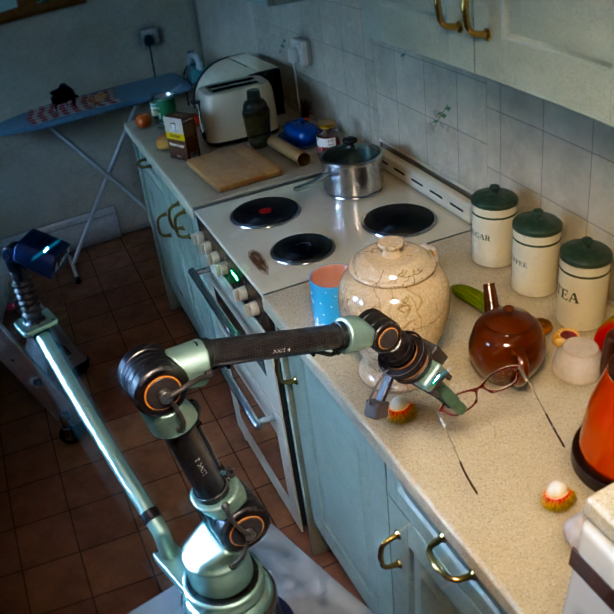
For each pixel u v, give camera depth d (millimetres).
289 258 1798
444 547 1214
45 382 2567
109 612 2027
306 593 1192
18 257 1082
